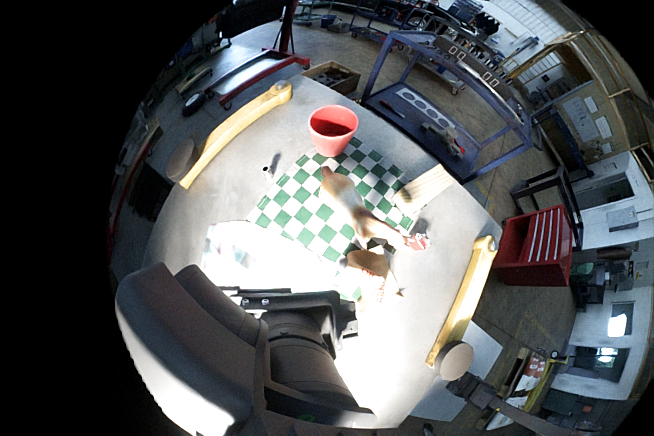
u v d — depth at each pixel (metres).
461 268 0.493
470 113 1.807
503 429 1.425
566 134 2.311
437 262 0.464
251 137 0.310
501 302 1.490
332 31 1.224
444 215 0.495
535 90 3.893
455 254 0.491
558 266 0.813
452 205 0.513
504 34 2.425
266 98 0.293
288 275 0.321
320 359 0.075
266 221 0.317
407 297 0.418
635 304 1.154
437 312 0.444
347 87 1.079
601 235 1.923
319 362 0.072
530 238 1.159
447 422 1.088
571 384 1.730
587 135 2.117
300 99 0.372
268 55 0.752
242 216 0.295
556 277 0.889
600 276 1.938
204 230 0.246
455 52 0.519
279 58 0.803
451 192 0.520
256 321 0.059
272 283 0.305
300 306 0.120
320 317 0.144
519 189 1.792
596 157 2.255
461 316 0.422
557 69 2.371
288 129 0.354
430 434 0.869
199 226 0.240
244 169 0.302
